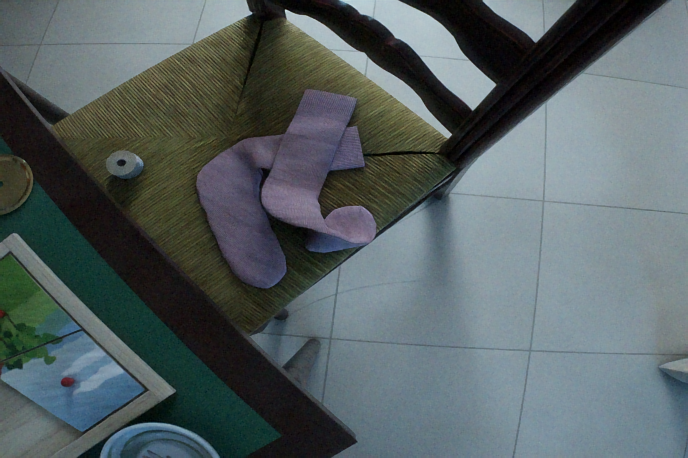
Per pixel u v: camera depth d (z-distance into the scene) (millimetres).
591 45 366
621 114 1223
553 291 1150
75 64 1252
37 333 416
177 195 720
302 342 1133
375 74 1240
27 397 411
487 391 1112
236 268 693
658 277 1153
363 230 701
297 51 756
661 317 1137
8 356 413
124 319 427
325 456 407
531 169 1198
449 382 1116
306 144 717
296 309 1146
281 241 707
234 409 414
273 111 743
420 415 1104
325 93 733
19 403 410
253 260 694
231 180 718
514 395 1110
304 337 1135
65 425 407
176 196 719
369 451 1090
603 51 368
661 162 1202
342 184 721
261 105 745
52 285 424
